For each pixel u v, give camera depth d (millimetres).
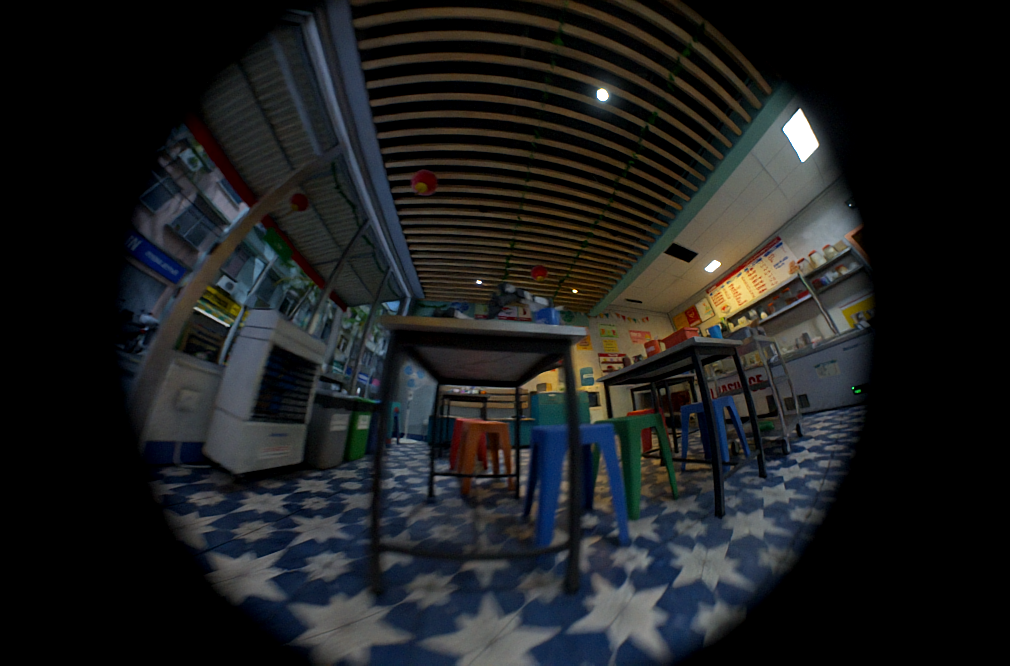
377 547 253
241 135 632
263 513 274
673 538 307
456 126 1383
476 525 411
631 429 681
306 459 786
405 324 476
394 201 1825
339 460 975
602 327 3981
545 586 264
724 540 201
